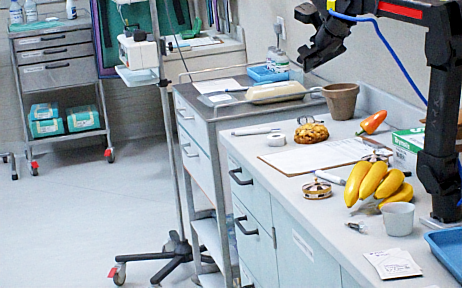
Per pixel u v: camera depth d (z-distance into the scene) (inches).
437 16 74.95
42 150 260.33
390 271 72.41
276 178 98.38
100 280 170.85
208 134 122.89
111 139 263.97
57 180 233.57
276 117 124.76
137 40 152.18
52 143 260.56
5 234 199.73
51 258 183.74
